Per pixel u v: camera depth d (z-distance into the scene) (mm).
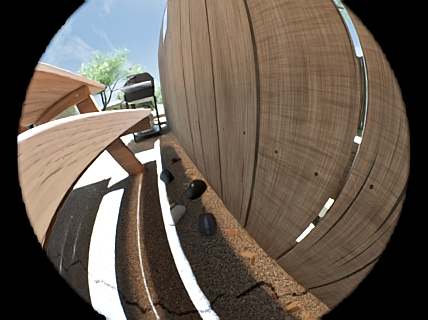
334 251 63
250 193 254
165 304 103
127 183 631
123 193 541
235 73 185
